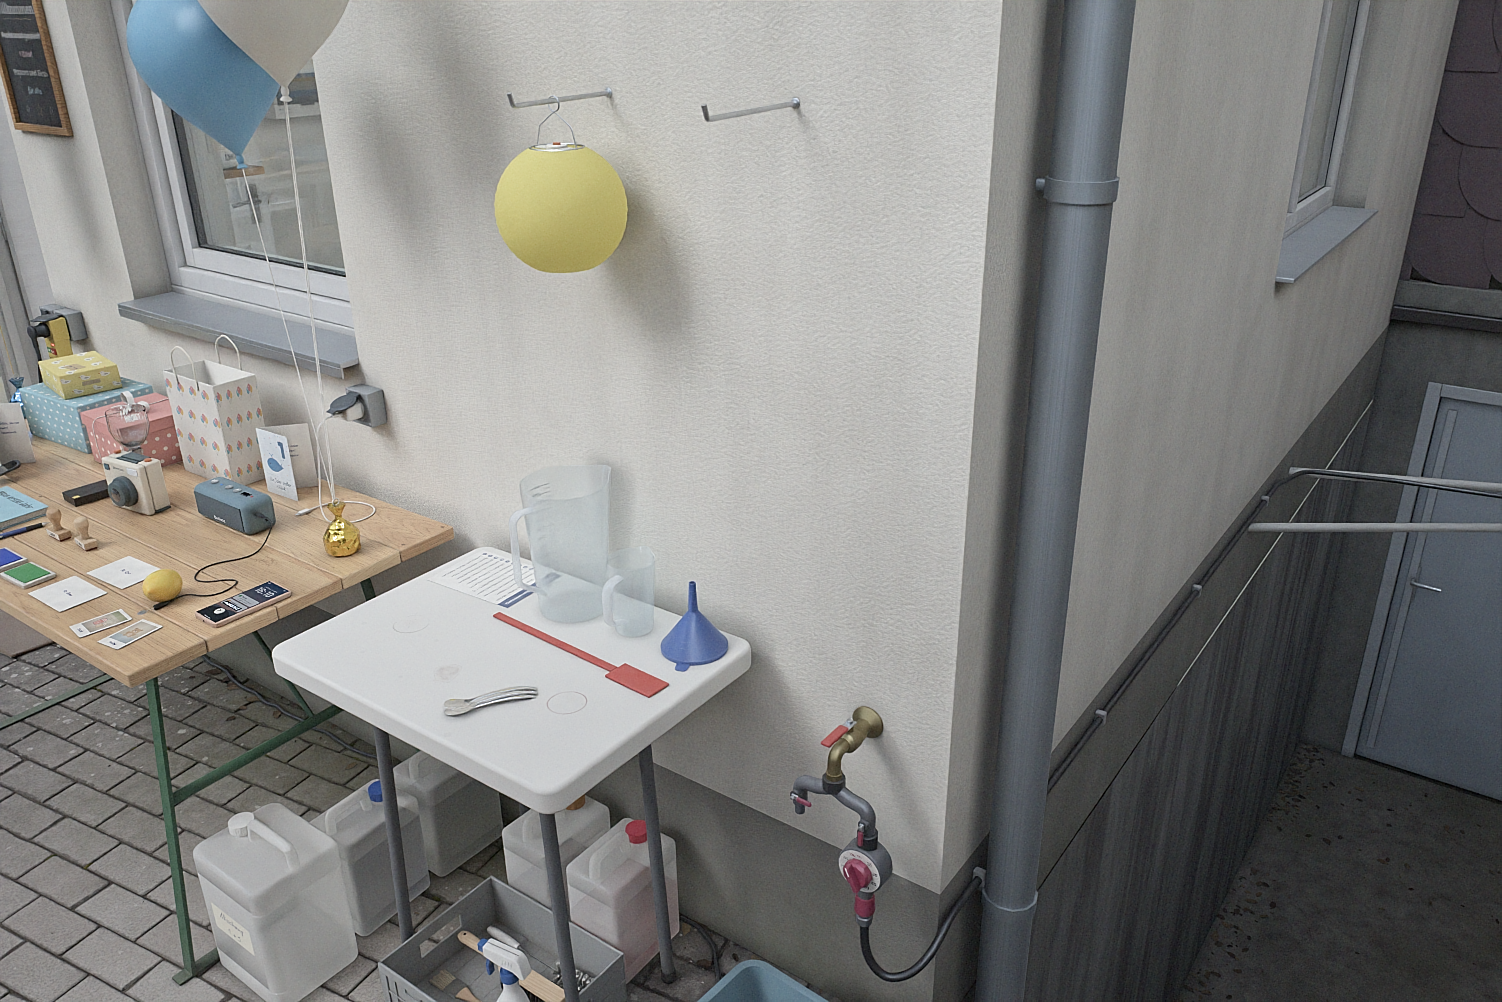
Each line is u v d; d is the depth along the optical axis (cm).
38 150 293.5
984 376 160.5
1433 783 574.3
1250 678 419.3
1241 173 248.4
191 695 316.9
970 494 166.1
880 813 196.9
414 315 226.1
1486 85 466.7
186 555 225.7
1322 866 521.3
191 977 225.8
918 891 197.8
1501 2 454.9
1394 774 581.1
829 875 209.8
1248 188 256.2
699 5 164.3
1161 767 323.8
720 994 201.0
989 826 208.8
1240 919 492.4
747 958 229.3
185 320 271.1
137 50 185.3
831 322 169.2
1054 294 160.0
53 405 276.4
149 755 292.1
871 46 151.0
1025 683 184.6
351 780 282.7
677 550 204.6
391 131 211.9
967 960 216.5
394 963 216.8
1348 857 526.5
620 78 176.9
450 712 178.8
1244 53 229.2
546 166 167.6
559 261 172.3
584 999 208.0
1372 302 457.2
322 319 262.4
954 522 168.3
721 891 230.2
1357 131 383.1
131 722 305.4
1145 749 301.2
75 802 275.5
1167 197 209.8
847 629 187.4
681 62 169.4
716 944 232.8
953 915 198.3
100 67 271.5
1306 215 363.4
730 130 168.3
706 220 176.4
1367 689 577.6
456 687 185.7
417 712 179.4
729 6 161.5
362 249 228.8
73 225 295.9
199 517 242.0
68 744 296.7
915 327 161.2
